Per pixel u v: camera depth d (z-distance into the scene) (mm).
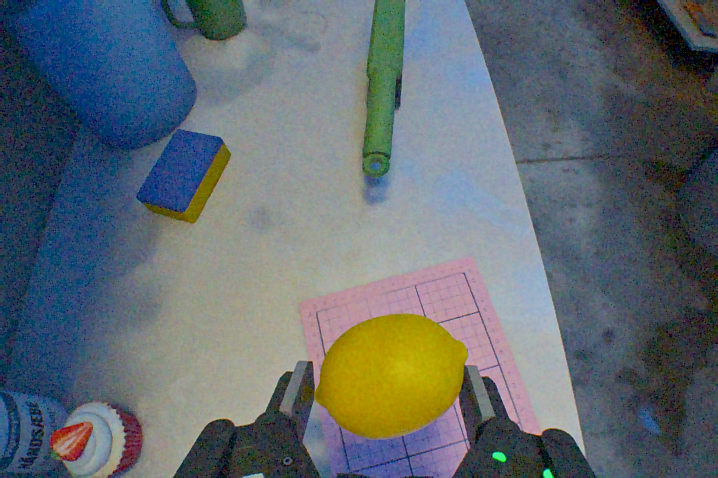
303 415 161
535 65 1719
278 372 347
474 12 1916
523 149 1517
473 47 513
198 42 566
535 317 351
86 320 383
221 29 543
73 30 326
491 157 431
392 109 389
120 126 439
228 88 513
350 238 401
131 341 369
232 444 132
